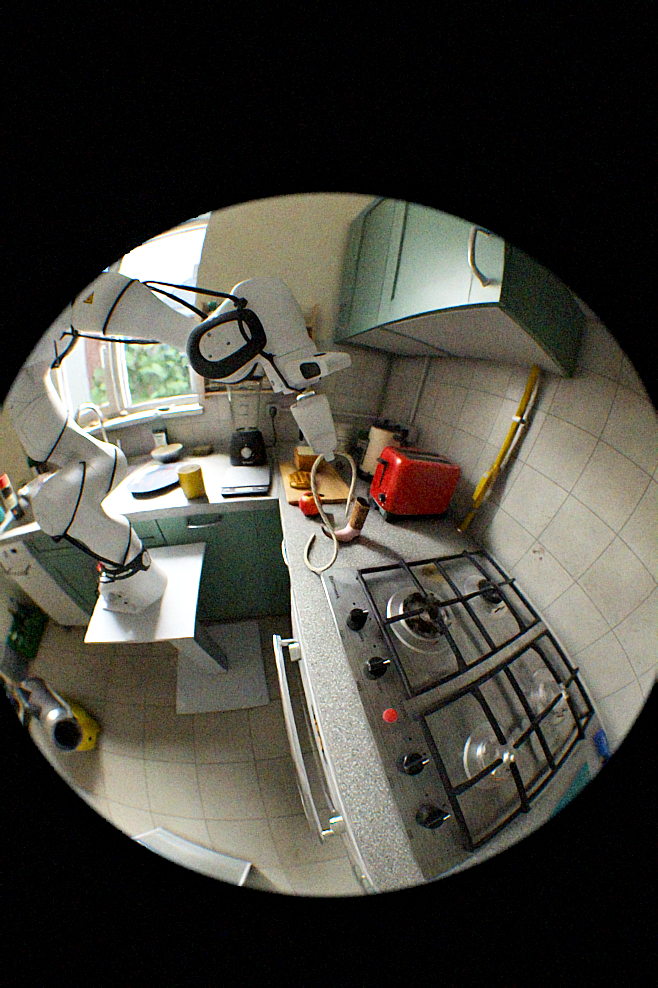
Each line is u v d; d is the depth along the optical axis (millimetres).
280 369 239
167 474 698
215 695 872
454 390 583
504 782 144
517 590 425
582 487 280
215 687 903
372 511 652
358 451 1093
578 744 143
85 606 753
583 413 230
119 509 520
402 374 827
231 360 203
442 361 588
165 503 567
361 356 841
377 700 263
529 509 428
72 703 489
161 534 648
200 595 927
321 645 327
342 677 291
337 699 265
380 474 604
